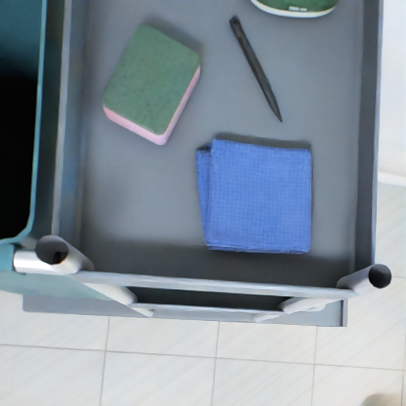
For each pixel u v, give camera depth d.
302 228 0.508
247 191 0.497
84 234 0.472
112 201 0.480
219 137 0.508
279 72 0.528
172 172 0.495
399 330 1.522
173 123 0.484
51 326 1.281
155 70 0.464
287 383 1.427
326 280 0.530
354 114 0.547
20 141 1.007
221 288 0.473
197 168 0.490
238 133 0.513
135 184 0.486
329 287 0.530
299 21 0.536
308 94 0.534
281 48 0.529
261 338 1.414
